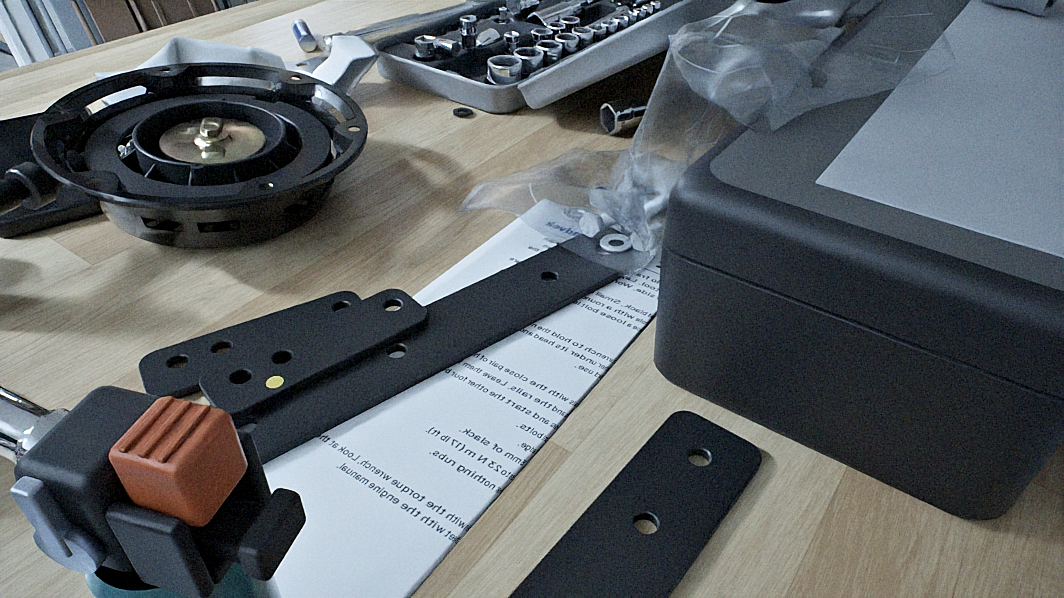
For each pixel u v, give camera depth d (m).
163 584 0.147
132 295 0.368
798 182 0.265
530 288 0.369
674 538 0.257
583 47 0.603
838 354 0.260
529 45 0.644
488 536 0.262
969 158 0.281
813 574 0.253
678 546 0.255
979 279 0.223
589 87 0.591
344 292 0.365
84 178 0.352
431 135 0.517
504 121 0.537
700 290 0.282
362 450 0.292
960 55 0.371
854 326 0.250
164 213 0.365
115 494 0.139
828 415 0.278
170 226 0.405
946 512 0.274
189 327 0.350
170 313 0.358
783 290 0.260
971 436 0.246
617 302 0.369
